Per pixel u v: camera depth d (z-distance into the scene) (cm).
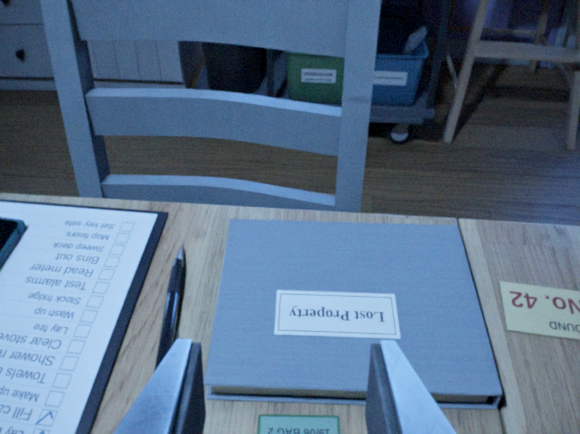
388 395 9.8
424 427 9.0
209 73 184.9
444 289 43.8
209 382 37.8
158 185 71.2
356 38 57.0
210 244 49.8
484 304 45.1
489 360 39.1
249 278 44.5
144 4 59.8
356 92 60.1
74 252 48.4
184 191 71.8
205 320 43.8
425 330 41.0
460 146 193.5
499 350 41.9
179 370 10.2
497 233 51.1
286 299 42.9
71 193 174.1
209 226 51.5
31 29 199.9
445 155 189.7
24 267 47.1
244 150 191.2
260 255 46.3
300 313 41.9
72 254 48.3
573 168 185.1
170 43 200.0
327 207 68.8
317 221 49.3
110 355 41.0
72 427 36.8
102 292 45.2
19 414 37.4
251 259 46.0
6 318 43.2
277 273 44.9
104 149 71.6
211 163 185.7
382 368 10.4
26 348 41.3
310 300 42.8
